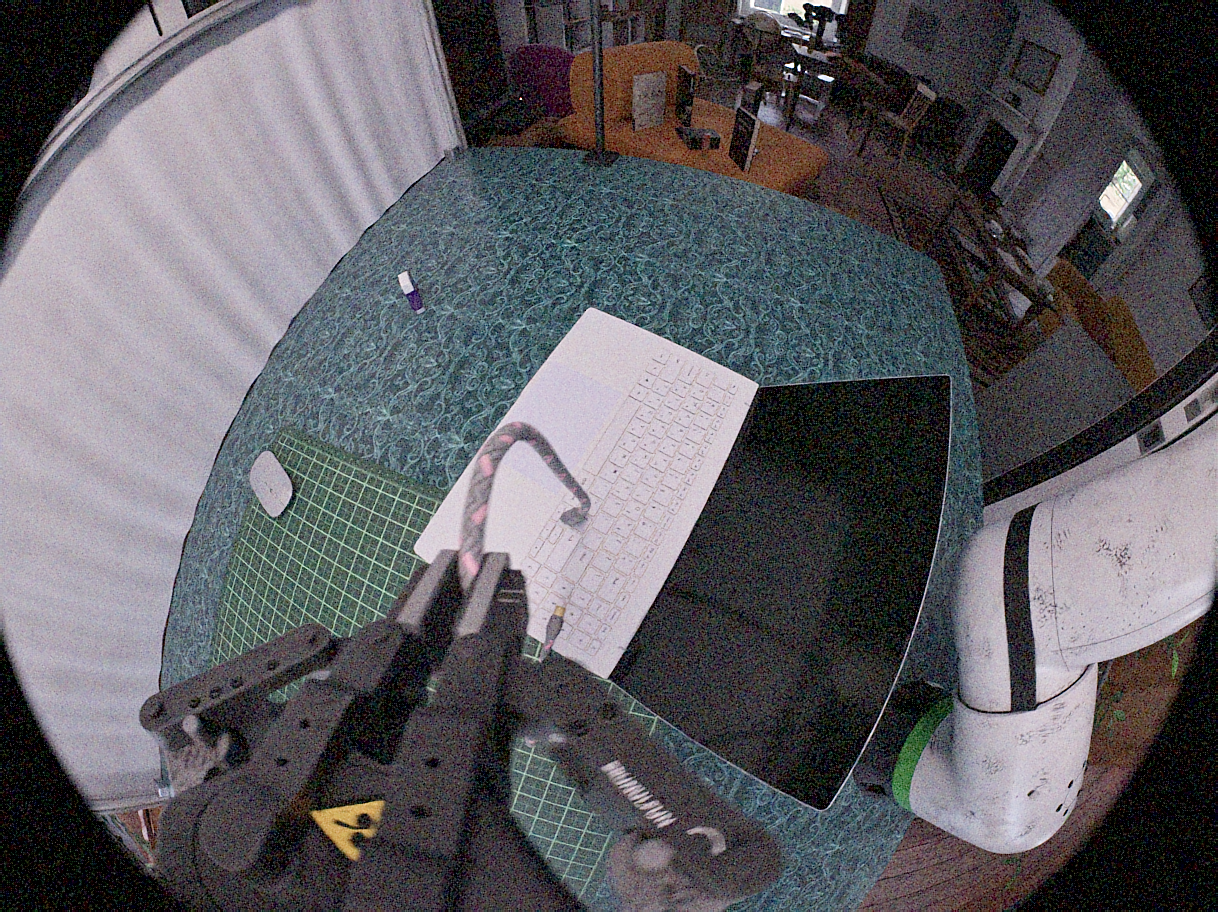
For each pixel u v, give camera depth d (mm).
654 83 1080
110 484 212
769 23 1667
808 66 1610
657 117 1249
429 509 382
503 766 56
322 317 508
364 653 64
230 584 338
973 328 1398
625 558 350
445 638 90
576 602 334
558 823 250
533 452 394
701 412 410
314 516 378
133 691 186
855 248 544
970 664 152
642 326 468
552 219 564
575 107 1326
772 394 403
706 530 352
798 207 587
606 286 497
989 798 80
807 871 196
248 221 346
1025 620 114
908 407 265
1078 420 414
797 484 311
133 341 225
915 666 292
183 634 300
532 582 343
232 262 350
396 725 64
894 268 529
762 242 537
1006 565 143
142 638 244
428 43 427
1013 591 130
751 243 535
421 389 443
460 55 875
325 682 51
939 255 1632
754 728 199
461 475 386
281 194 379
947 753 154
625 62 1040
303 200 428
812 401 354
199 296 314
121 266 168
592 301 487
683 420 406
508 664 73
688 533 359
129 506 248
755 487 343
